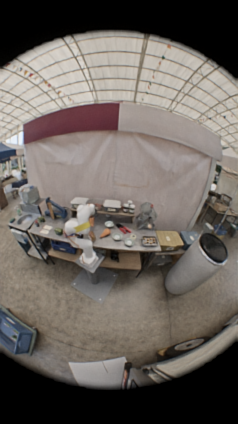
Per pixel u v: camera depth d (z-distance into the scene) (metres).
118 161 1.145
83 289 1.102
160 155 1.036
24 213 1.216
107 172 1.215
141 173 1.196
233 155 1.085
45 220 1.139
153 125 0.810
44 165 1.201
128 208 1.271
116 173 1.220
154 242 0.933
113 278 1.296
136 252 1.384
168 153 1.012
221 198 3.373
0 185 3.699
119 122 0.839
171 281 0.989
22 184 3.550
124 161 1.137
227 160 1.176
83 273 1.324
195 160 0.971
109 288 1.154
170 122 0.764
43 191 1.445
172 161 1.052
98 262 0.890
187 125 0.736
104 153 1.090
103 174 1.223
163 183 1.228
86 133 0.953
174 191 1.250
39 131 0.874
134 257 1.308
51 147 1.071
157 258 1.388
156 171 1.144
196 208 1.334
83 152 1.101
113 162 1.153
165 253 1.159
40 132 0.884
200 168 1.002
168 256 1.403
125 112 0.781
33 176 1.296
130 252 1.383
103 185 1.297
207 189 1.129
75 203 1.160
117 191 1.332
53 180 1.315
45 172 1.258
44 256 1.361
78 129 0.899
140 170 1.177
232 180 2.496
